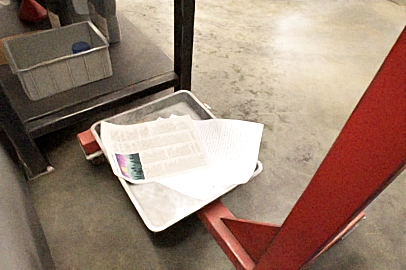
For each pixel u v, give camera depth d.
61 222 0.819
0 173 0.624
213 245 0.802
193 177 0.756
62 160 0.965
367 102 0.236
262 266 0.534
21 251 0.510
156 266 0.755
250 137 0.788
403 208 0.916
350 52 1.563
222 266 0.765
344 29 1.747
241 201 0.901
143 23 1.637
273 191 0.933
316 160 1.031
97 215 0.841
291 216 0.393
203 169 0.774
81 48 0.977
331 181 0.305
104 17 1.061
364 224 0.871
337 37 1.670
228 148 0.800
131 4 1.796
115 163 0.727
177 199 0.711
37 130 0.828
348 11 1.935
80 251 0.768
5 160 0.739
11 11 1.278
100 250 0.774
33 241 0.632
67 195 0.878
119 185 0.914
